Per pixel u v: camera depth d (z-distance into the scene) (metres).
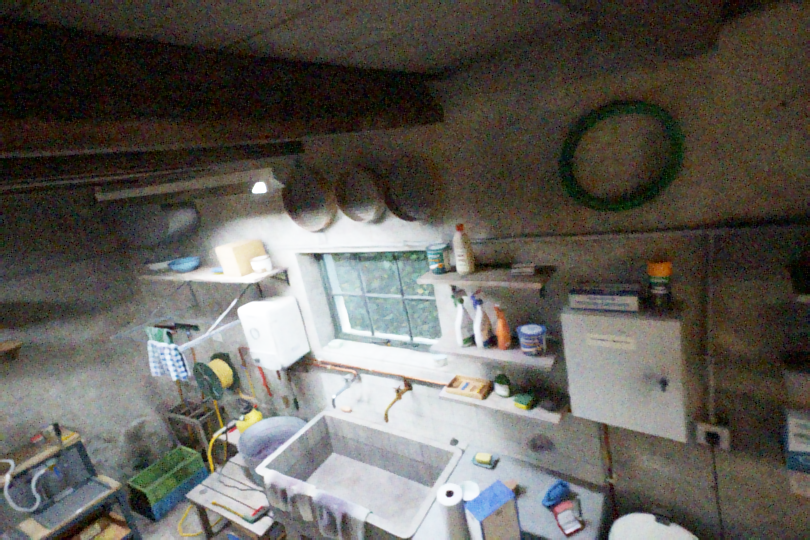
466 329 1.905
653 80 1.358
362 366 2.614
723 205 1.375
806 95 1.218
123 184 3.355
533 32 1.361
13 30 0.705
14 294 3.274
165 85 0.864
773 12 1.200
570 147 1.487
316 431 2.806
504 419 2.137
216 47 0.930
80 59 0.764
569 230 1.636
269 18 0.807
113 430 3.769
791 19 1.189
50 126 0.731
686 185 1.402
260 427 3.214
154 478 3.728
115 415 3.772
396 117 1.478
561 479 2.022
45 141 0.726
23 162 1.392
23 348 3.320
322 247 2.403
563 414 1.796
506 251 1.808
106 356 3.698
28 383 3.350
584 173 1.540
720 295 1.463
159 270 3.090
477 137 1.704
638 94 1.387
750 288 1.417
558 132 1.540
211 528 3.143
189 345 2.616
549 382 1.927
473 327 1.944
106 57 0.792
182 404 3.995
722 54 1.268
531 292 1.813
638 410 1.557
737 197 1.352
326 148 2.157
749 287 1.417
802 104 1.226
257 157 2.015
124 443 3.838
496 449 2.238
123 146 0.806
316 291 2.755
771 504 1.630
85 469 3.366
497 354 1.810
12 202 3.263
